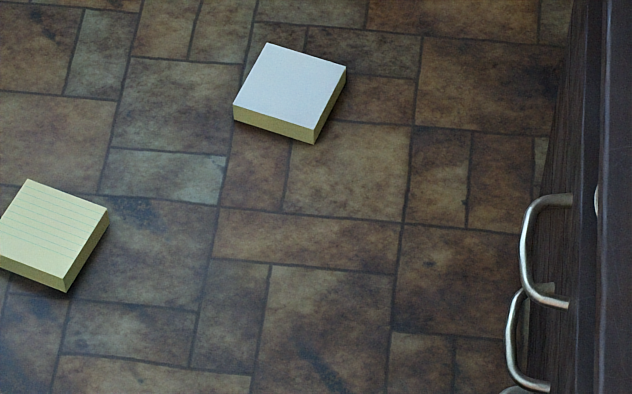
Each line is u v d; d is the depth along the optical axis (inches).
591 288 46.14
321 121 76.20
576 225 48.26
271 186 74.82
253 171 75.32
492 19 80.48
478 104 77.44
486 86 78.06
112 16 80.80
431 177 75.03
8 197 74.60
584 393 44.23
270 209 74.09
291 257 72.60
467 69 78.67
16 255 71.42
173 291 71.64
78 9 81.09
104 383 69.05
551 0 81.16
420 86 78.10
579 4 55.07
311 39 79.84
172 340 70.22
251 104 76.11
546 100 77.55
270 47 78.08
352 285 71.73
